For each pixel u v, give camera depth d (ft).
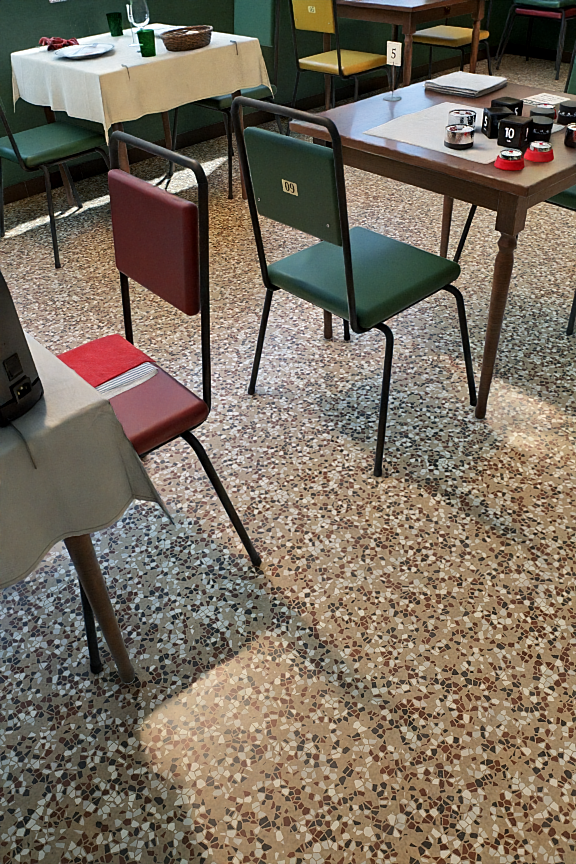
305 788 4.180
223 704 4.637
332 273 6.082
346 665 4.824
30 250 10.452
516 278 9.050
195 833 4.001
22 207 11.870
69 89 9.276
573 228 10.187
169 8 12.397
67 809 4.132
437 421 6.846
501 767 4.215
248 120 14.716
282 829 3.999
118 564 5.623
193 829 4.019
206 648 4.981
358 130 6.250
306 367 7.671
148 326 8.517
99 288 9.362
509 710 4.501
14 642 5.081
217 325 8.455
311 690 4.688
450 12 12.810
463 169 5.378
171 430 4.604
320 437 6.739
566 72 17.719
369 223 10.603
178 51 9.519
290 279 6.066
